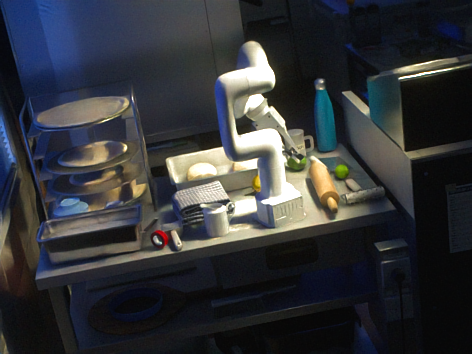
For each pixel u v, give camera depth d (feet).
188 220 8.986
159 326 9.035
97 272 8.453
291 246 8.591
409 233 8.640
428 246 8.308
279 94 23.874
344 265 9.614
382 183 9.186
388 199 8.761
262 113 8.902
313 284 9.330
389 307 8.577
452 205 8.150
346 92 10.270
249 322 8.960
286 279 9.505
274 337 9.287
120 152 9.466
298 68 23.201
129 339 8.907
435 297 8.555
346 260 8.735
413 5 19.432
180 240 8.684
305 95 23.267
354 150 10.249
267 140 8.365
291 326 10.115
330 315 10.100
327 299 8.982
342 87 20.935
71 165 9.364
